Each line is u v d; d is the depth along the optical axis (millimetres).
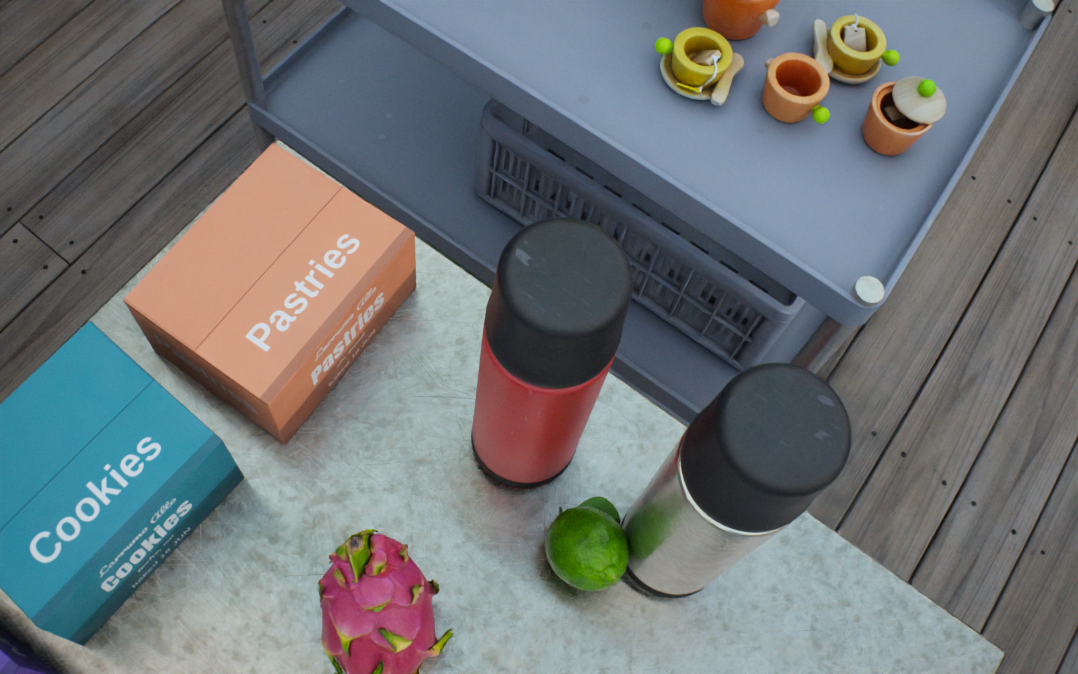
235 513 703
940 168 890
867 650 692
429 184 1252
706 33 889
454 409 748
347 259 700
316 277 692
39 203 1766
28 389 641
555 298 497
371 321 740
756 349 1102
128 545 615
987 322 1803
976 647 697
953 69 943
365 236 708
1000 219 1904
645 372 1140
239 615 673
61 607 587
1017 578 1598
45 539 601
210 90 1896
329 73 1315
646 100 896
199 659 658
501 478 715
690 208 844
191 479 634
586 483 731
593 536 655
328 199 719
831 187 871
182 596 675
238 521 701
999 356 1774
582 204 1114
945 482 1662
